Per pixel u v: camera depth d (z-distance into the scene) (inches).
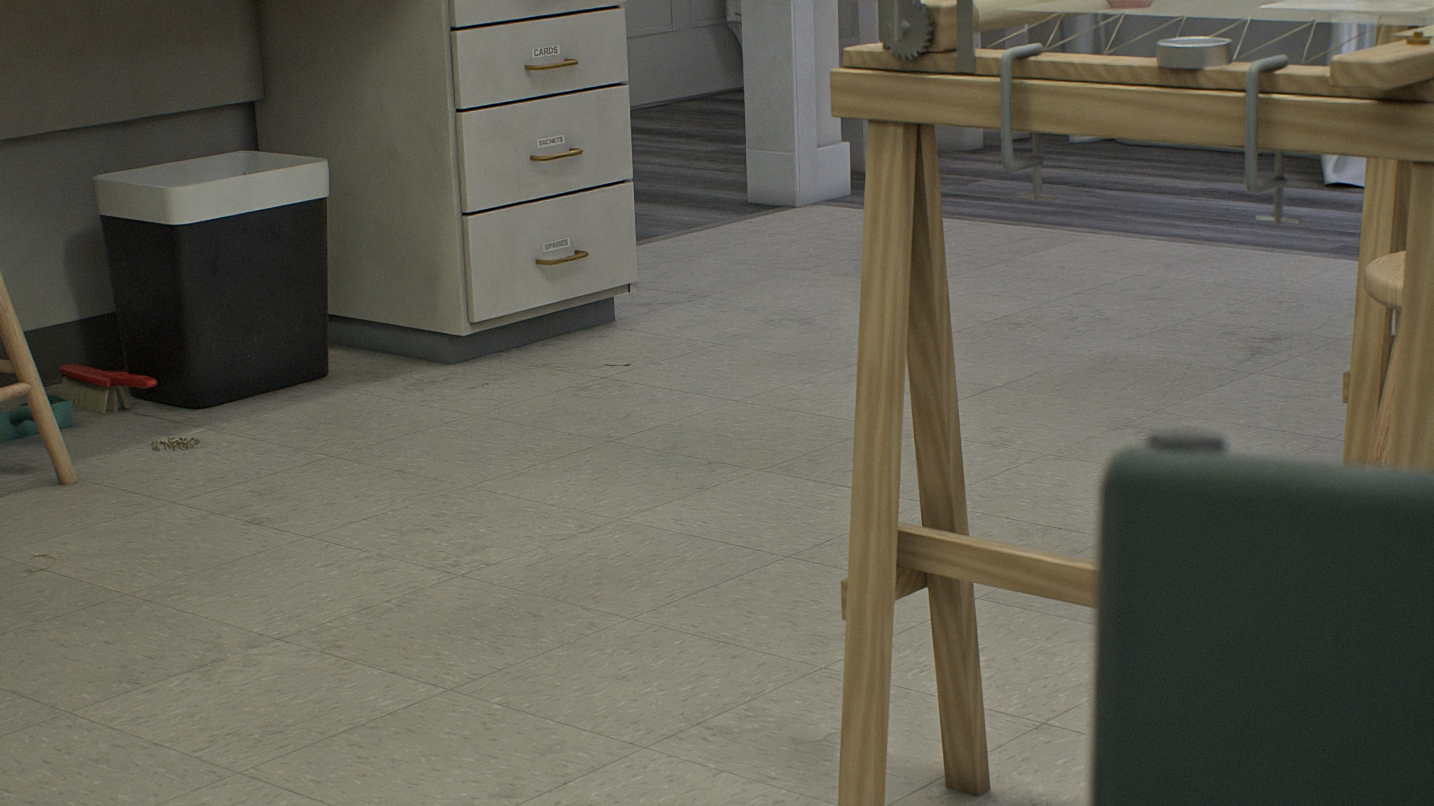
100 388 170.29
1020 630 120.42
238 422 165.27
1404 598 25.08
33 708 115.25
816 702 112.25
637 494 145.39
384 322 182.14
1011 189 241.85
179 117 183.32
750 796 102.33
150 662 120.69
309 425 163.79
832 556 132.70
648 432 158.82
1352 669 25.42
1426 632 25.03
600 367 176.53
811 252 214.77
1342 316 183.27
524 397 168.92
